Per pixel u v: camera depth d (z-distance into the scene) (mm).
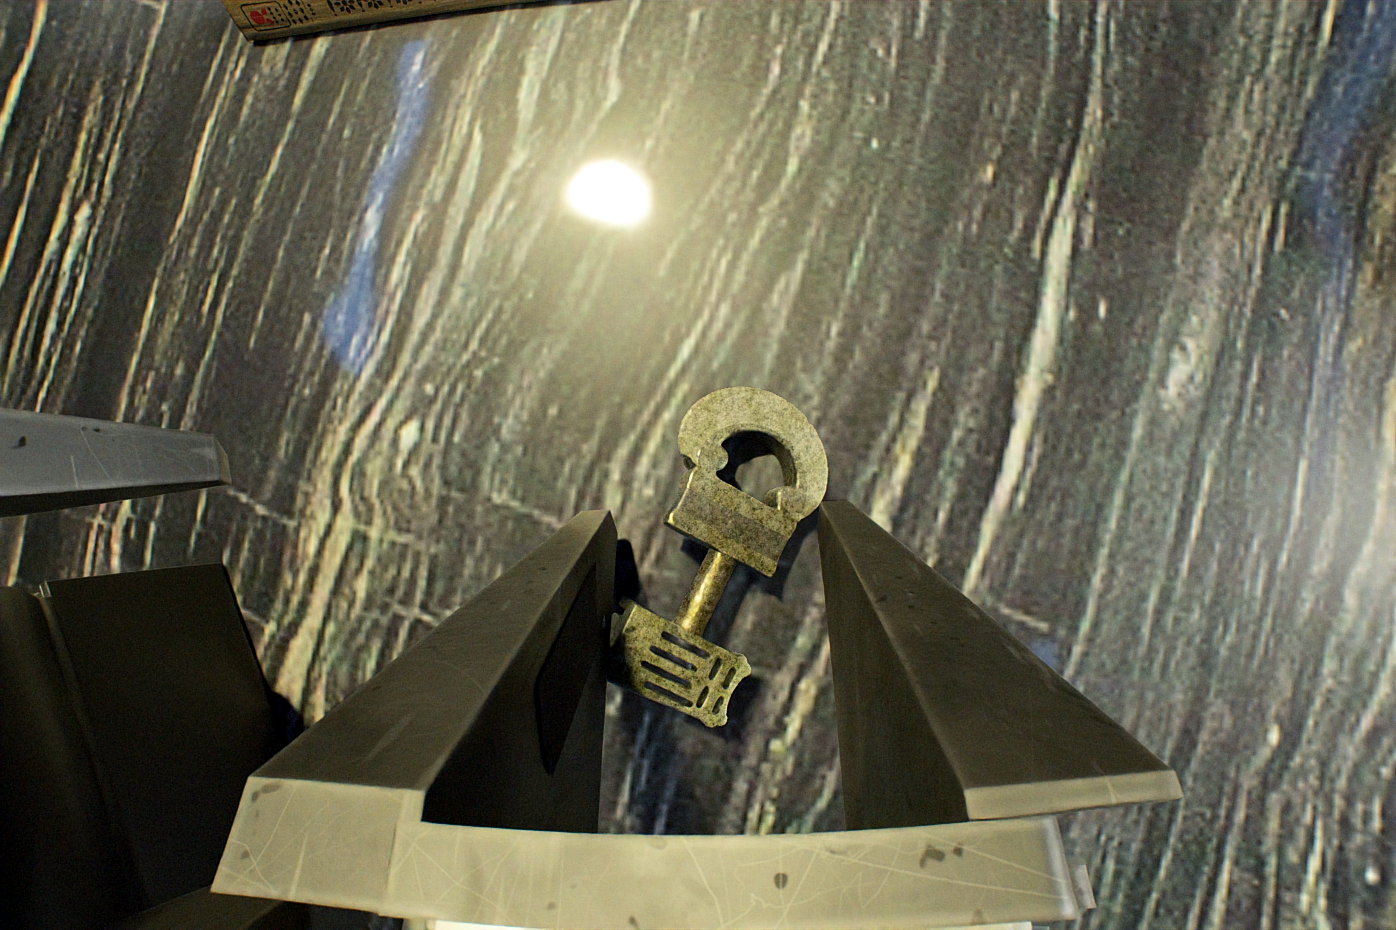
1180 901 142
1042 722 57
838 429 156
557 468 160
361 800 52
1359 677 142
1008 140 157
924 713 62
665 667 134
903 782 69
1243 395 148
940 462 154
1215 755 144
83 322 175
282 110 173
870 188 159
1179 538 148
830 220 159
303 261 169
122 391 172
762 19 163
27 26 182
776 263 159
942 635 77
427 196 167
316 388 167
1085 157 155
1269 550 146
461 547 161
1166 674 146
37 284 177
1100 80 156
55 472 63
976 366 154
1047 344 153
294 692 163
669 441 159
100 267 175
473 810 62
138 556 169
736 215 161
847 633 109
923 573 97
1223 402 149
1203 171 152
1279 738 143
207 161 174
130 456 71
